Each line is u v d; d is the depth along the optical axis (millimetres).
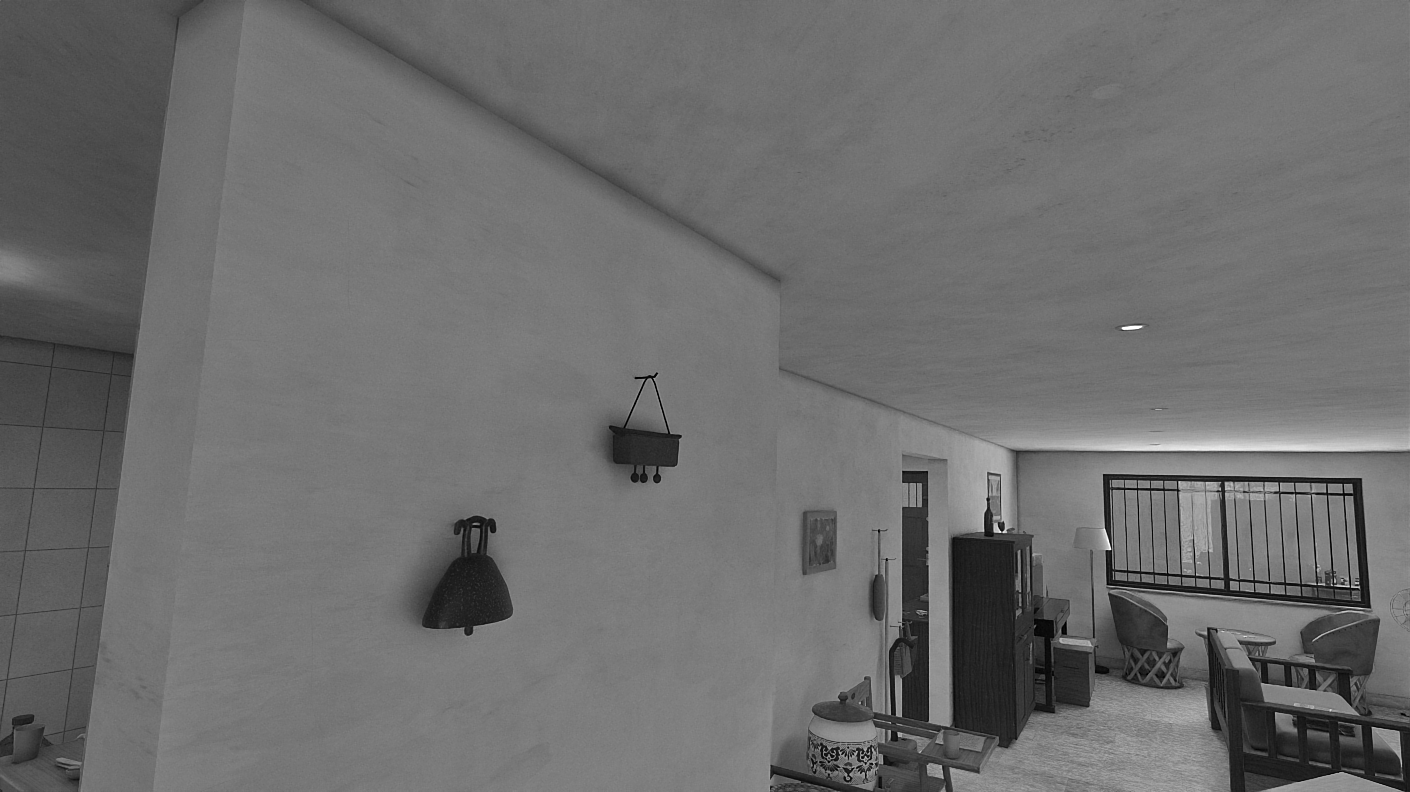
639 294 1247
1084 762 4941
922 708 5582
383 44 827
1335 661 6248
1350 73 825
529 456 1012
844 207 1265
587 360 1124
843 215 1303
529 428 1014
